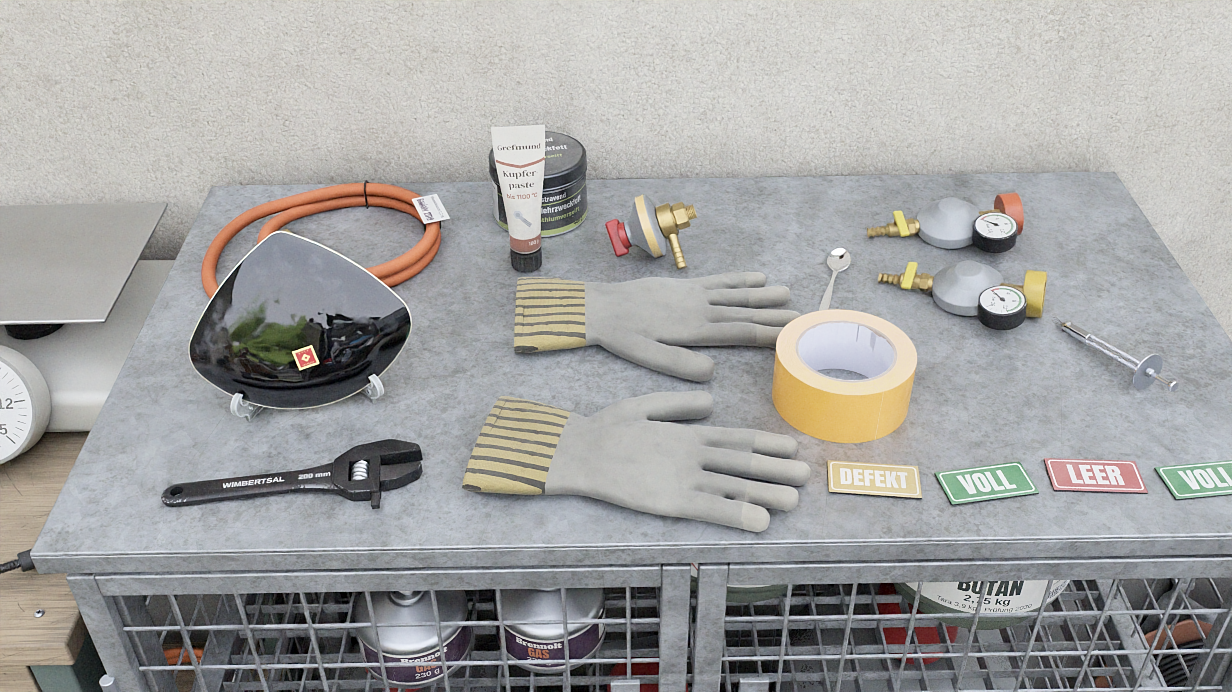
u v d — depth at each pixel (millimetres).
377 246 1190
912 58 1231
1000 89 1254
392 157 1295
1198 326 1070
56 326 1207
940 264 1153
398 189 1227
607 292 1085
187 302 1118
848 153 1298
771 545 875
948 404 990
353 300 957
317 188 1281
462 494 914
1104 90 1256
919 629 1295
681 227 1150
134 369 1040
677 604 918
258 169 1302
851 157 1301
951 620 1212
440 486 921
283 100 1253
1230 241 1373
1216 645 965
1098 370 1023
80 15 1194
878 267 1150
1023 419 974
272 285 941
